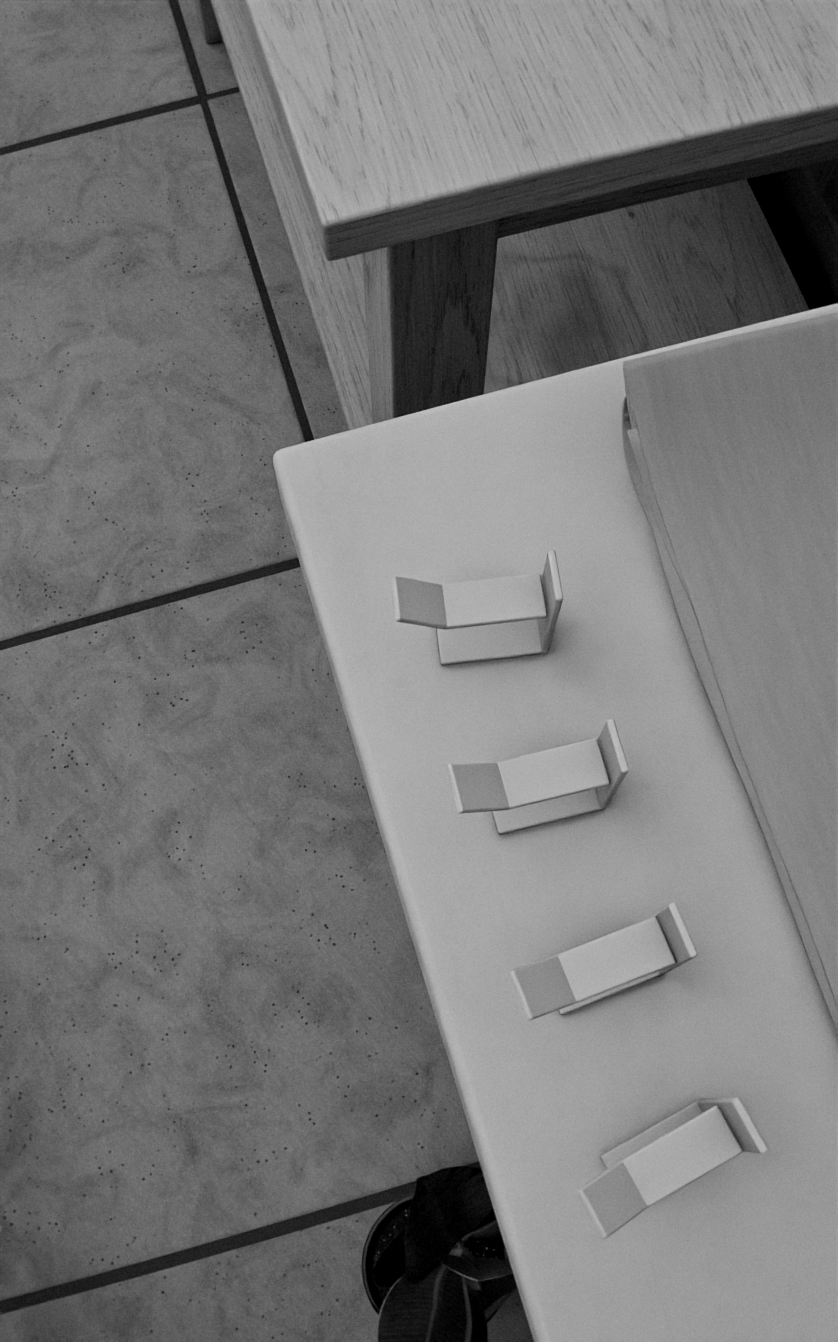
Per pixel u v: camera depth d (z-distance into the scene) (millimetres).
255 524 1378
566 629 552
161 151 1529
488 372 1248
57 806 1287
